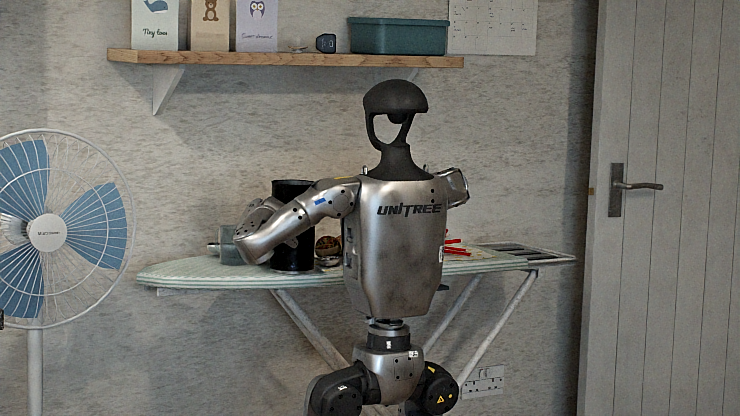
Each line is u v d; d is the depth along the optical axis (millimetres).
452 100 3622
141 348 3224
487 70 3672
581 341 3781
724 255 3909
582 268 3950
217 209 3285
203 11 3059
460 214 3685
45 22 2998
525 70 3742
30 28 2981
